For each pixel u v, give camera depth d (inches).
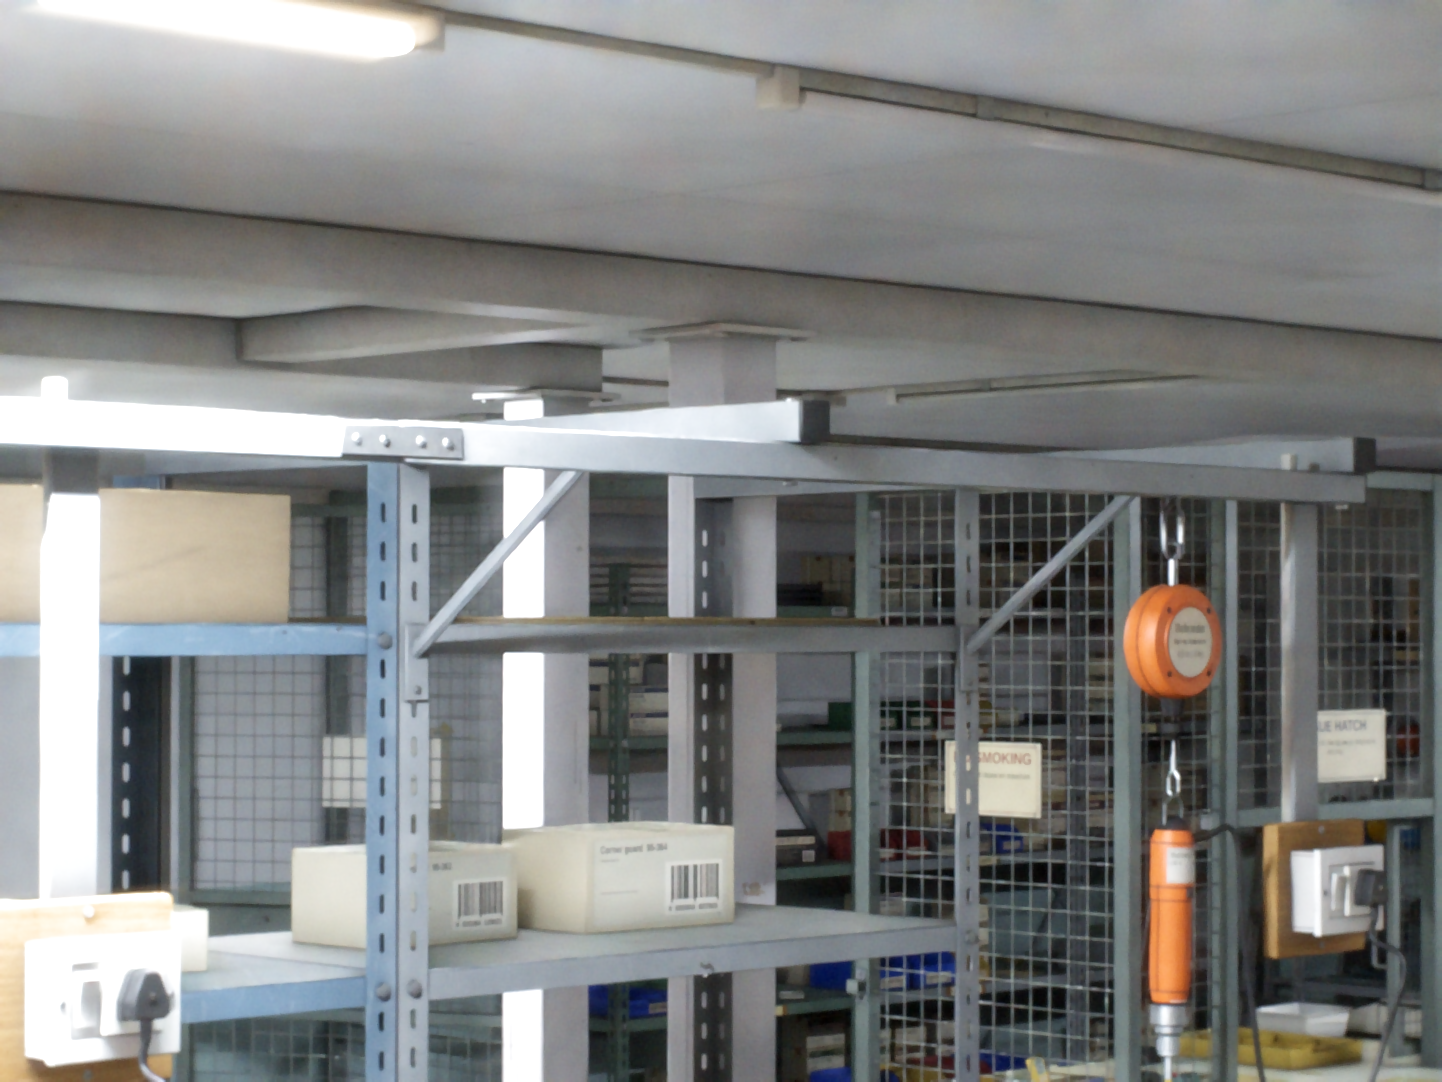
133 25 101.48
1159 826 131.19
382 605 130.79
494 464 107.31
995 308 181.89
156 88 113.32
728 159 130.33
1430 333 206.03
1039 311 184.37
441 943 142.58
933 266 168.56
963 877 153.46
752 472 115.13
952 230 153.37
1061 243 158.46
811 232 154.22
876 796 285.97
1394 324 200.03
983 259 165.35
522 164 131.79
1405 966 134.20
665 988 361.01
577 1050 214.73
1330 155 128.42
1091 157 119.79
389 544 131.08
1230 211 146.25
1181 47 105.13
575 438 109.63
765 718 169.85
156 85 112.69
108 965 94.99
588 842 147.81
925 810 391.61
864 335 174.89
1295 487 136.18
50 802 96.60
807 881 385.70
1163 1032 130.67
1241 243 158.33
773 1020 169.86
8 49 105.68
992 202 143.32
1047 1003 414.00
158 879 142.73
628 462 111.21
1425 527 295.07
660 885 150.50
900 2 97.67
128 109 117.90
